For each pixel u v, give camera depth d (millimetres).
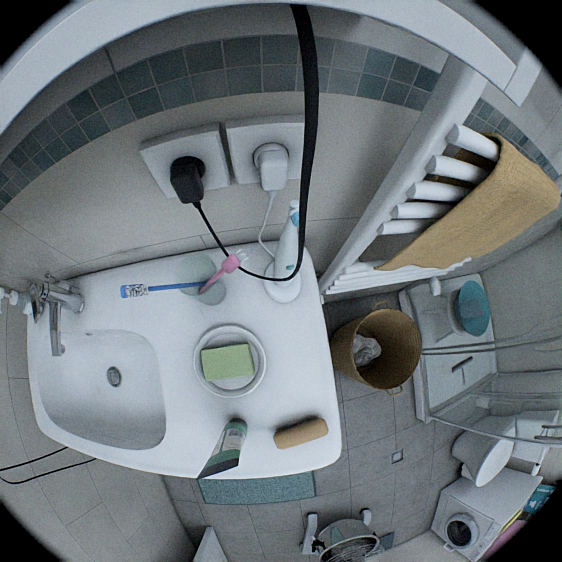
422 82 113
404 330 882
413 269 473
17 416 227
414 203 219
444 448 932
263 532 783
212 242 400
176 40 74
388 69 109
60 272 361
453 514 498
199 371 339
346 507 848
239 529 788
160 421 423
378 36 76
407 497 825
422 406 984
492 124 126
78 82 67
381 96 143
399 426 1022
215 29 74
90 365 465
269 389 345
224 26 72
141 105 124
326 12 61
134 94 110
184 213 300
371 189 300
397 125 178
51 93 57
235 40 87
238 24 73
